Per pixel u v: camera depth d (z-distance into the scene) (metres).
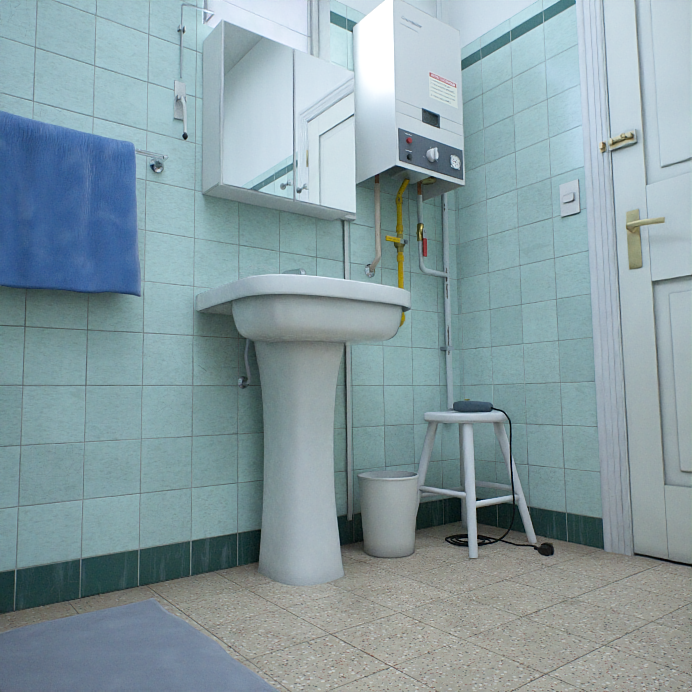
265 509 1.752
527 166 2.250
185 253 1.786
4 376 1.472
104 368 1.617
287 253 2.007
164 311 1.732
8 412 1.471
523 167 2.265
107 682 1.065
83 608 1.458
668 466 1.806
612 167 1.986
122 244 1.563
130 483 1.634
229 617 1.385
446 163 2.178
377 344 2.216
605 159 1.990
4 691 1.032
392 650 1.194
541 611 1.397
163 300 1.733
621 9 1.979
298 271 1.808
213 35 1.810
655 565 1.756
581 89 2.065
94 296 1.617
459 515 2.406
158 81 1.778
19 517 1.467
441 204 2.451
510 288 2.288
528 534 2.040
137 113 1.731
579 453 2.026
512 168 2.306
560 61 2.156
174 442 1.718
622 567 1.740
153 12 1.786
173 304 1.750
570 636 1.251
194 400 1.765
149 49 1.769
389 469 2.201
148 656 1.170
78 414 1.568
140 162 1.725
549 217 2.163
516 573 1.695
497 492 2.294
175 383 1.734
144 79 1.752
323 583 1.628
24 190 1.451
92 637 1.268
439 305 2.435
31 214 1.445
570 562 1.798
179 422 1.732
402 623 1.335
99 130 1.661
